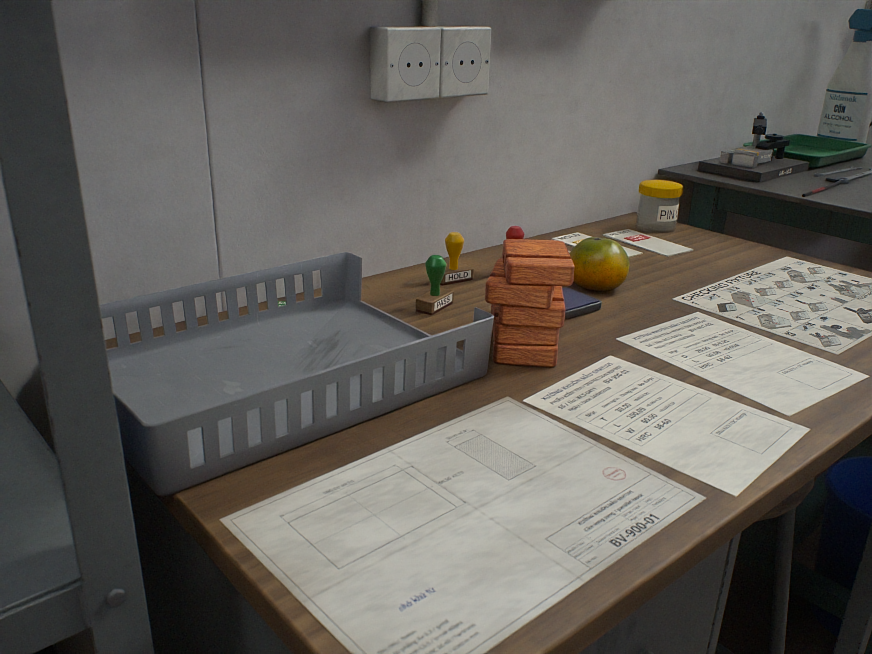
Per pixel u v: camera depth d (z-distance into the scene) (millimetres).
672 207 1264
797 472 639
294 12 865
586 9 1163
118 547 477
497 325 791
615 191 1352
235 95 851
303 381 626
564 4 1130
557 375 786
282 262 958
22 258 389
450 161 1083
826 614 1527
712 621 706
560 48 1154
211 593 638
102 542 469
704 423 703
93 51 745
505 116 1125
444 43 968
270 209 923
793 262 1148
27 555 489
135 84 779
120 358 782
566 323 912
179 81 807
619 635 585
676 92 1377
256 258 932
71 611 473
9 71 360
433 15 963
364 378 669
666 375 792
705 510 584
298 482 604
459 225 1134
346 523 558
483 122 1101
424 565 519
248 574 508
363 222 1019
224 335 846
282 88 884
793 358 837
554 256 790
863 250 2188
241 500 581
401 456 640
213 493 588
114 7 745
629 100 1298
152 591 786
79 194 397
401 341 843
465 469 625
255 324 873
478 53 1008
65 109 380
